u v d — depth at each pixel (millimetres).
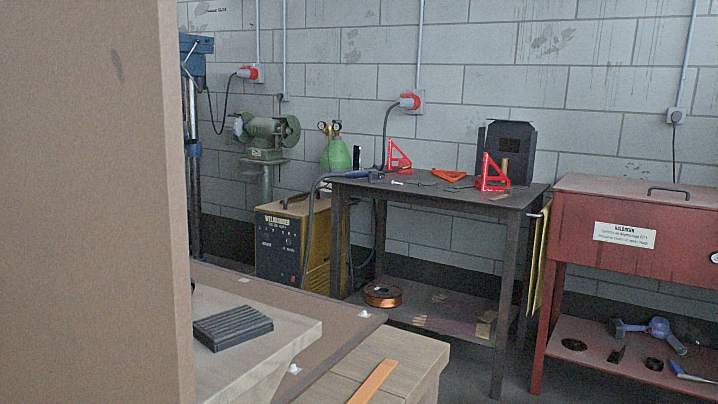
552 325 2451
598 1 2178
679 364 2019
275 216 2448
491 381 2084
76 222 387
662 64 2102
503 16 2386
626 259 1850
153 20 304
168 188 326
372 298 2419
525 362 2392
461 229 2691
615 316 2377
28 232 427
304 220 2379
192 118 3096
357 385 809
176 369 356
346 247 2910
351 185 2209
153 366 370
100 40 332
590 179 2138
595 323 2354
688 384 1881
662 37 2085
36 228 419
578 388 2196
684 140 2112
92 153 360
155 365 368
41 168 398
